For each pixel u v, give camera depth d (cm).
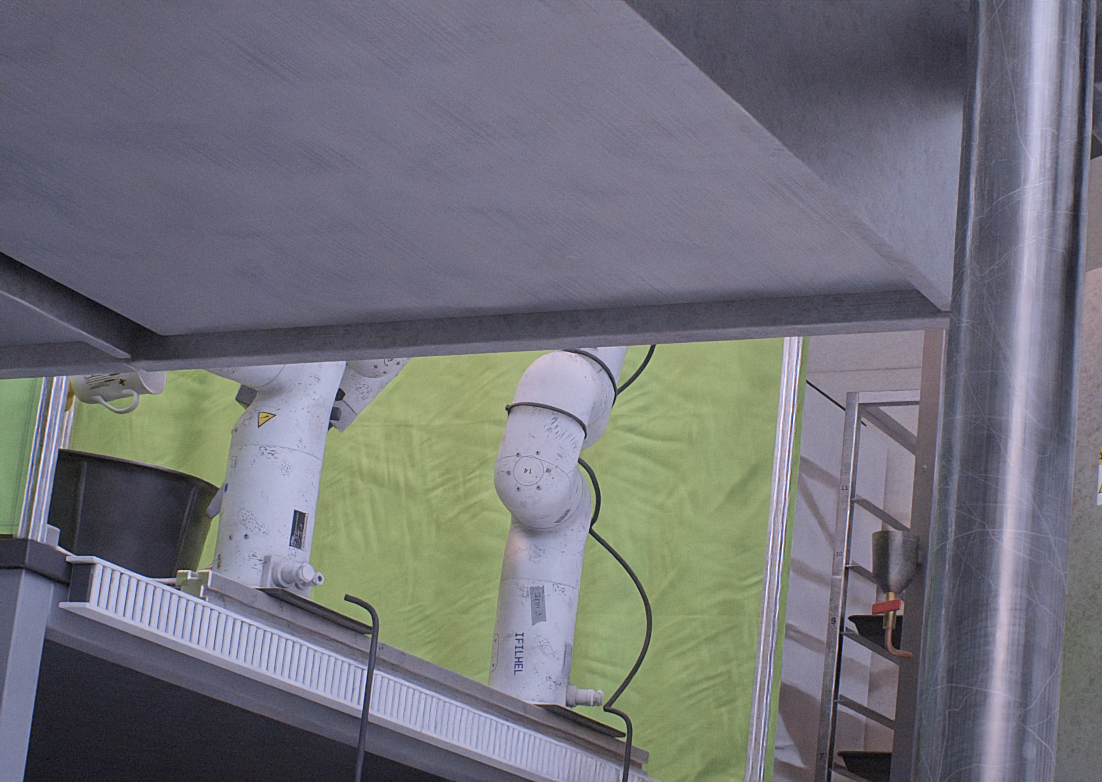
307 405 269.6
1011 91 75.8
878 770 480.4
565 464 312.3
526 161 125.0
